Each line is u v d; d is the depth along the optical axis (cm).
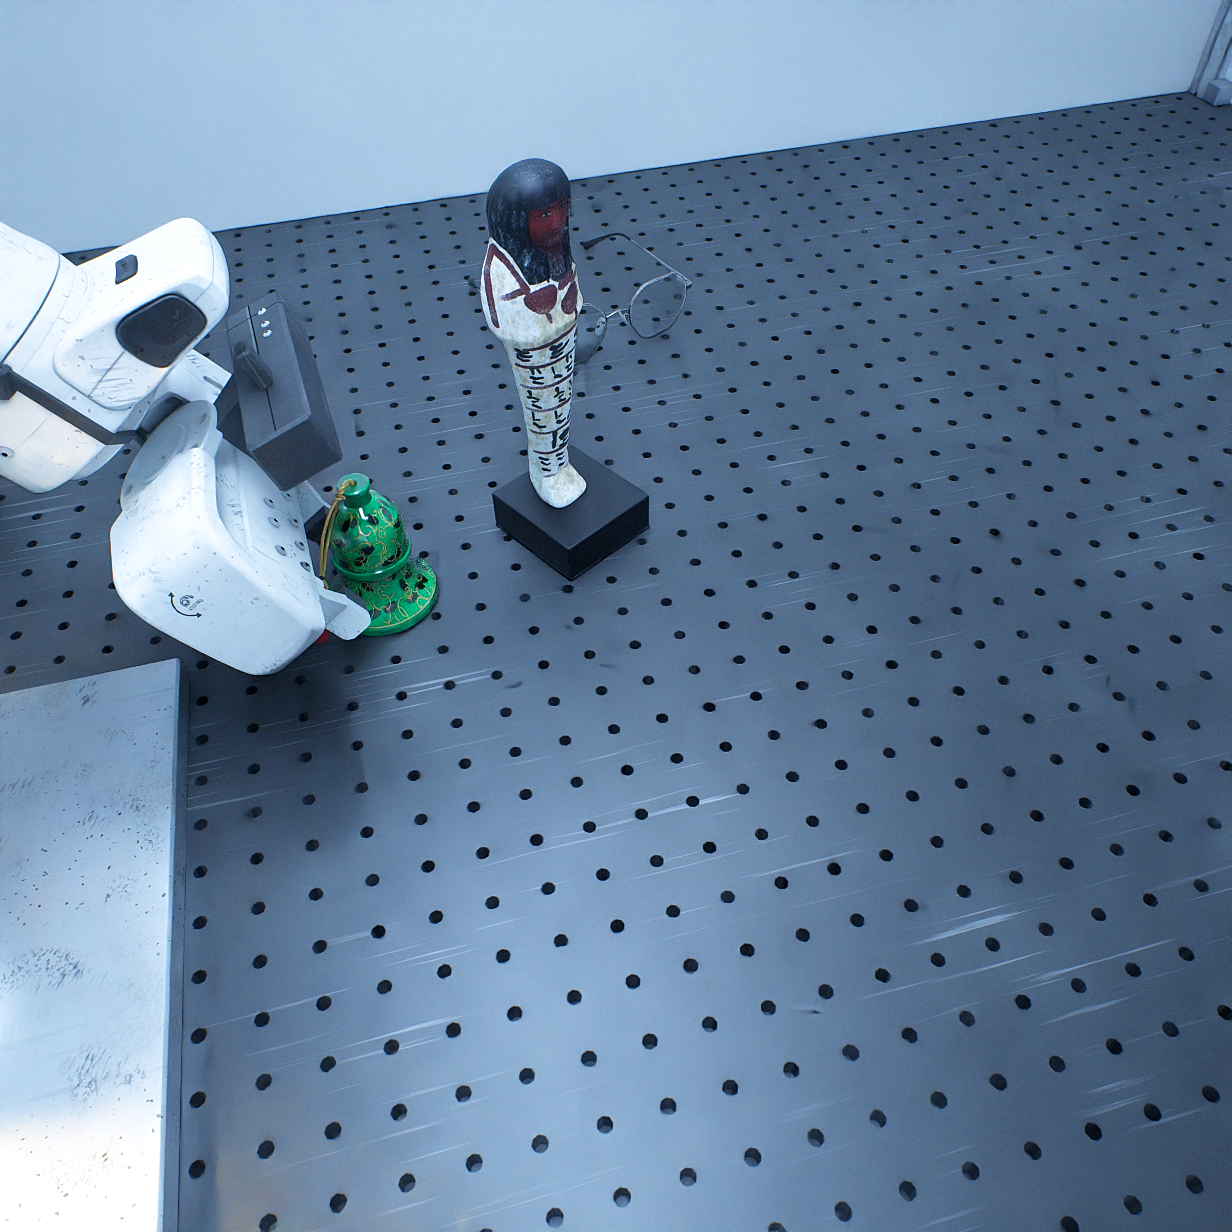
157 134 80.0
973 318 74.9
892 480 63.0
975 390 69.0
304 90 80.5
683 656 54.0
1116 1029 40.5
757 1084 39.5
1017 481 62.7
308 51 78.6
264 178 84.5
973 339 73.0
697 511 61.5
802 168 91.8
